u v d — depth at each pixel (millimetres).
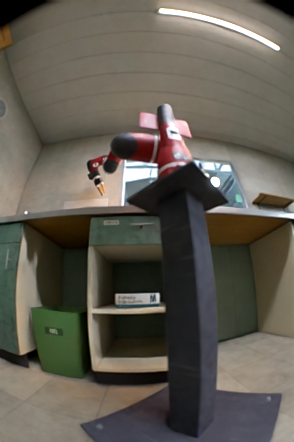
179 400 295
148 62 900
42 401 322
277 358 590
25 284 732
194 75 1037
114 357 732
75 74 895
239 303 1285
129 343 1010
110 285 1168
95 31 456
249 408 289
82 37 486
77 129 1633
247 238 1290
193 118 1620
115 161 950
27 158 1431
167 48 737
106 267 1065
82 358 653
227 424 245
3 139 924
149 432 258
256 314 1259
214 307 393
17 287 655
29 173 1540
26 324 668
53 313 671
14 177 1267
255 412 257
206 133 1844
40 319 652
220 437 195
